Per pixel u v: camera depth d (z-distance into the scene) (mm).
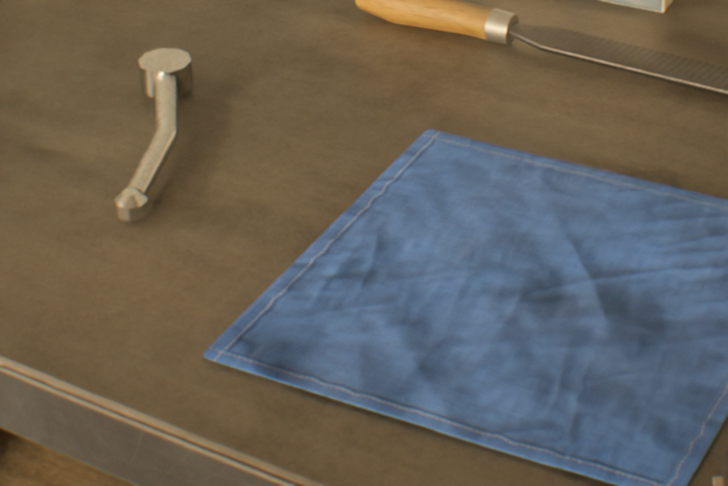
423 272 995
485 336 945
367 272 996
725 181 1075
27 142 1124
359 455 869
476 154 1101
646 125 1133
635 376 914
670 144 1113
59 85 1186
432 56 1214
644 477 848
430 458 867
